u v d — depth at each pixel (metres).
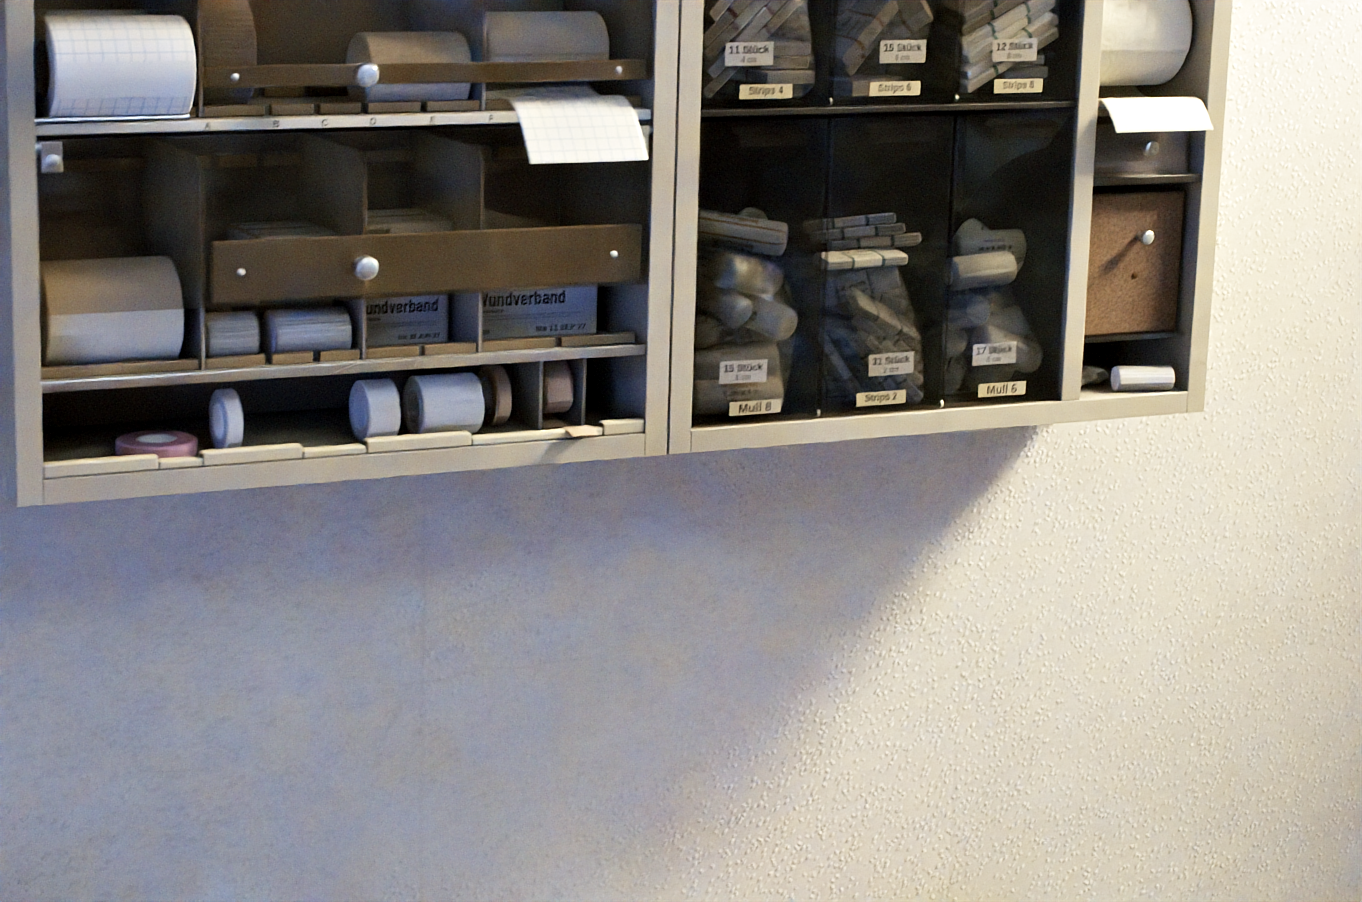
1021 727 2.670
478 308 2.171
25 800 2.268
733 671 2.523
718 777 2.540
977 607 2.620
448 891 2.448
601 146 2.143
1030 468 2.612
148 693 2.293
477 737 2.428
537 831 2.473
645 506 2.450
